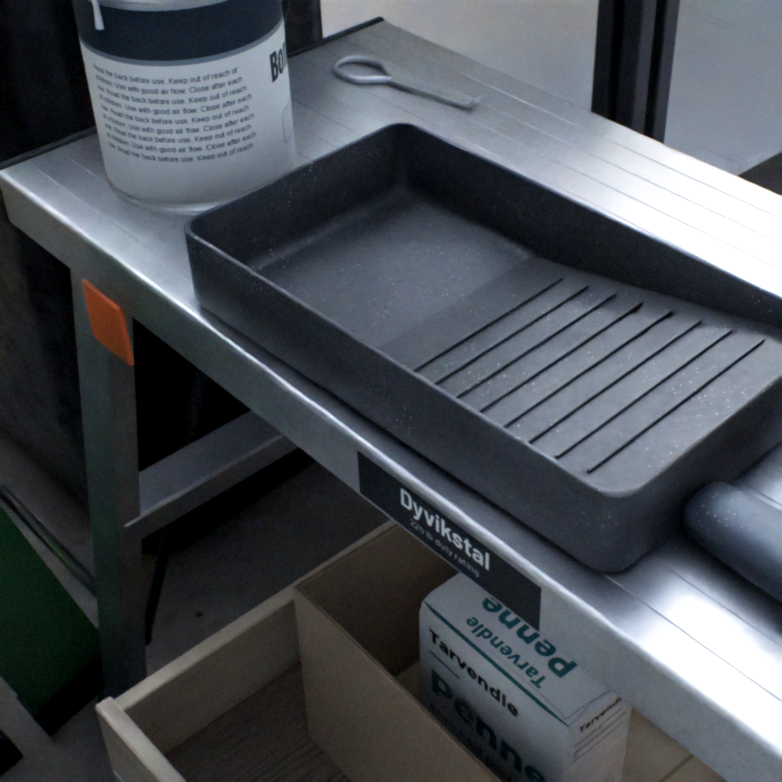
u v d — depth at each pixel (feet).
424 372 1.894
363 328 2.023
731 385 1.739
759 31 4.968
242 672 3.037
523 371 1.853
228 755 2.980
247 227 2.116
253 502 3.907
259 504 4.120
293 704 3.087
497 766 2.543
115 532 2.869
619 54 3.395
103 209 2.337
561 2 5.226
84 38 2.185
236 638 2.956
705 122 4.415
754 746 1.443
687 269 1.928
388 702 2.543
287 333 1.907
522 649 2.400
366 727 2.698
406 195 2.324
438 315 2.037
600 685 2.334
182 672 2.877
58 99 2.809
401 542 2.847
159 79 2.148
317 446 1.938
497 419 1.757
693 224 2.248
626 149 2.461
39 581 3.150
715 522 1.599
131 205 2.345
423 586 2.999
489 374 1.850
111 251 2.229
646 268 1.990
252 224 2.121
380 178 2.292
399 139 2.272
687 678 1.499
